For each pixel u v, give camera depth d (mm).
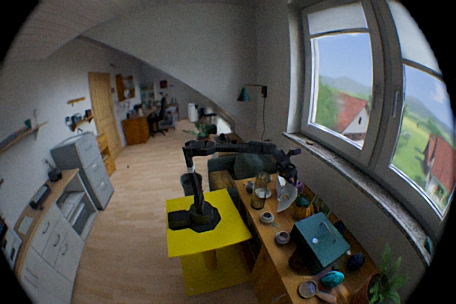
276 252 529
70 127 1509
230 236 692
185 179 2004
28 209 452
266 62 1183
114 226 1396
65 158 1160
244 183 996
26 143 586
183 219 734
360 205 477
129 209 1687
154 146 3636
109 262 959
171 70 1233
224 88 1416
